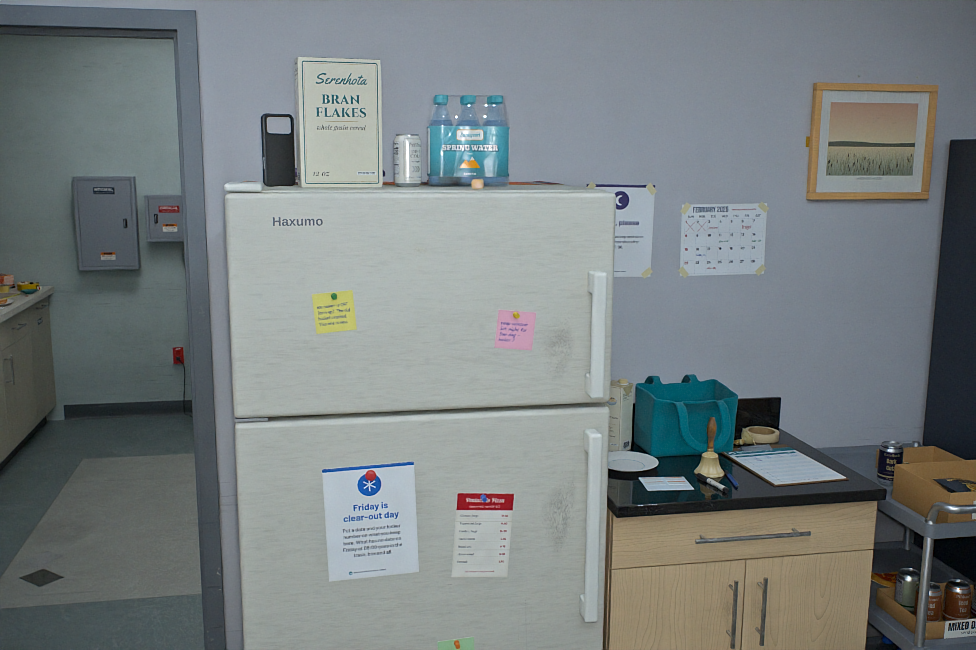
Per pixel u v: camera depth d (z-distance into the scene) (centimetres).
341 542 213.7
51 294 638.7
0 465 548.7
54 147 622.9
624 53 285.1
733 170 298.0
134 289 647.9
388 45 272.3
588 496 217.1
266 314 201.8
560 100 284.1
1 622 372.7
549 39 280.3
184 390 661.5
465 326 210.2
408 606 219.5
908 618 268.3
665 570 253.4
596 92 285.7
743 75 293.1
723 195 298.8
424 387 210.9
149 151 634.1
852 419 321.4
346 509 212.5
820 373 316.1
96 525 469.7
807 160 301.9
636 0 283.0
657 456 283.4
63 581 408.5
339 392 207.6
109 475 542.3
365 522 213.9
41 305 618.4
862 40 298.1
